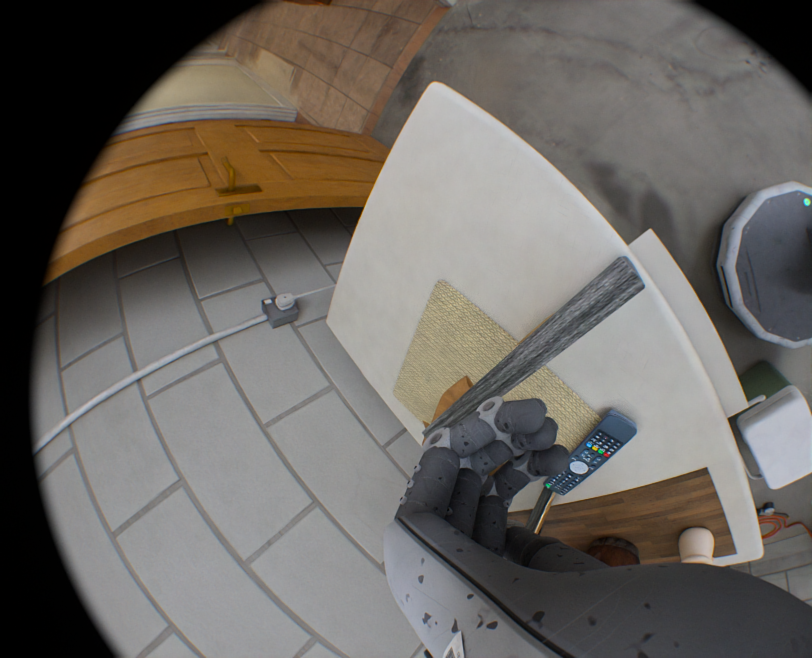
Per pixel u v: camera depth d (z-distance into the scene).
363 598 0.471
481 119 0.225
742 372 0.785
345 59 0.794
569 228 0.254
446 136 0.255
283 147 0.552
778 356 0.664
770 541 0.929
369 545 0.542
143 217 0.201
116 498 0.216
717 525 0.309
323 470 0.557
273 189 0.431
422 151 0.280
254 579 0.355
